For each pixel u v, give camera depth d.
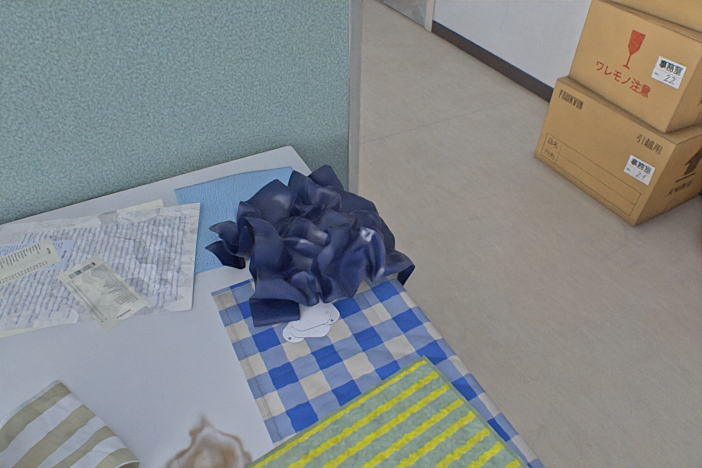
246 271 0.677
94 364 0.569
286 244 0.642
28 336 0.596
